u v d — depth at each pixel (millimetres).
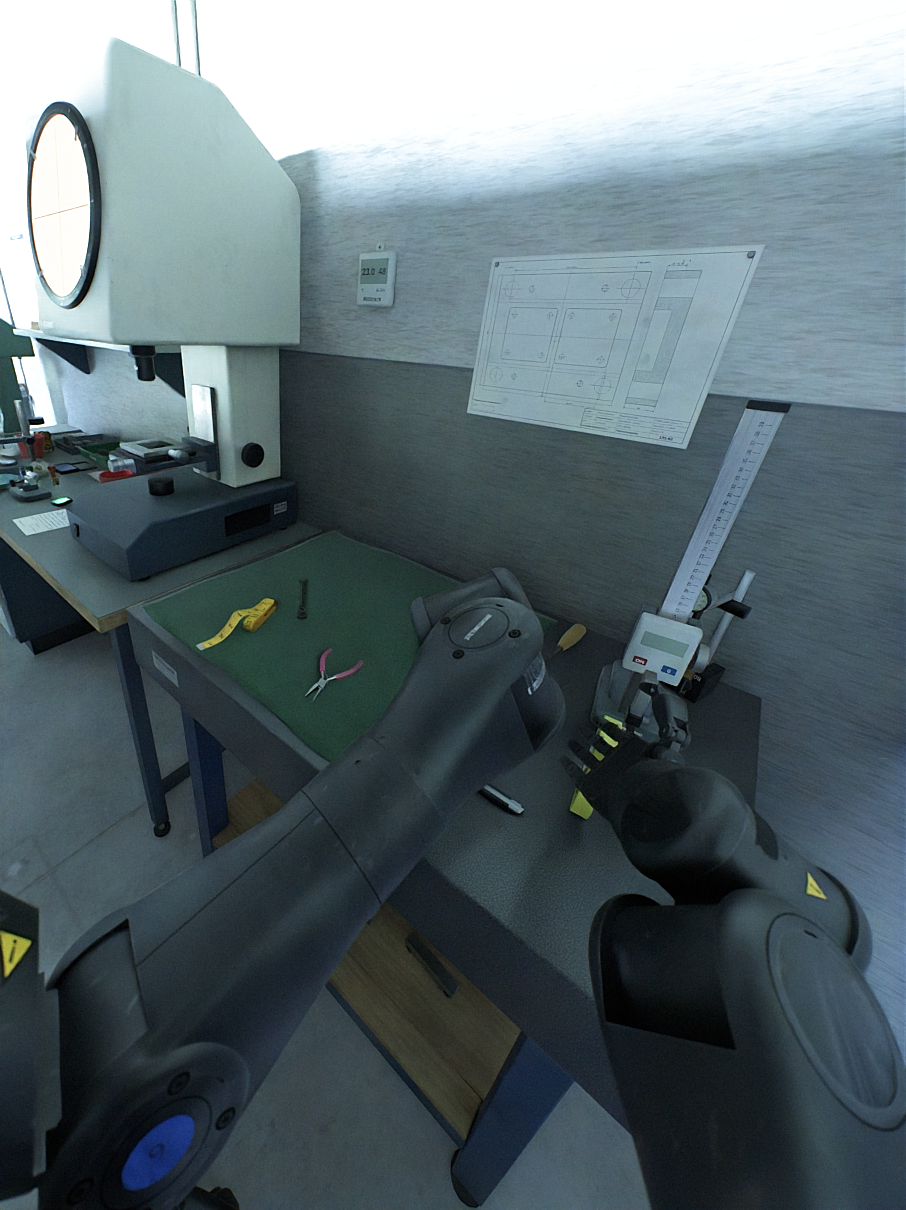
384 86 937
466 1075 834
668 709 394
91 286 881
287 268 1104
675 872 253
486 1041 875
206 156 886
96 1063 198
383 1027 886
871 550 684
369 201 1034
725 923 209
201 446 1259
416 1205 836
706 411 760
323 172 1087
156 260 880
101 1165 184
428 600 414
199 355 1228
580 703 747
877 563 684
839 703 762
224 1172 858
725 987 195
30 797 1499
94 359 2183
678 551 847
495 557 1100
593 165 758
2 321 2340
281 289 1111
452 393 1044
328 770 297
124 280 851
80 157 812
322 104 1036
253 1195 837
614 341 810
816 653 762
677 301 739
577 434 899
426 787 278
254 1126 909
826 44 574
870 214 592
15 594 1947
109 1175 186
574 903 483
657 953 231
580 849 534
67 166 847
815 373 666
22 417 1758
